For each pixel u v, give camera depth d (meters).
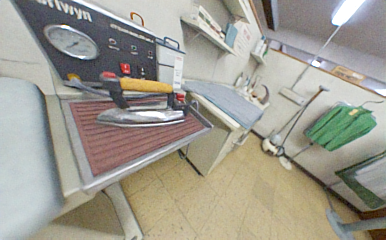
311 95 1.466
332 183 1.643
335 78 1.271
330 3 1.668
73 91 0.241
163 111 0.288
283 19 2.649
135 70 0.317
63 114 0.207
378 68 2.205
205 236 0.663
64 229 0.195
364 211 1.501
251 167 1.381
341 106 1.122
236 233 0.746
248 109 0.802
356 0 1.376
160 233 0.589
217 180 1.021
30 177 0.117
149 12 0.420
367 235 1.285
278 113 1.814
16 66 0.277
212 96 0.676
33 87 0.206
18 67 0.279
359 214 1.534
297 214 1.097
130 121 0.235
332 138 1.261
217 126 0.603
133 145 0.217
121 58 0.275
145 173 0.796
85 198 0.163
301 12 2.146
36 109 0.178
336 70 1.325
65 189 0.140
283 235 0.869
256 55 1.287
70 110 0.218
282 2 2.153
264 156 1.724
